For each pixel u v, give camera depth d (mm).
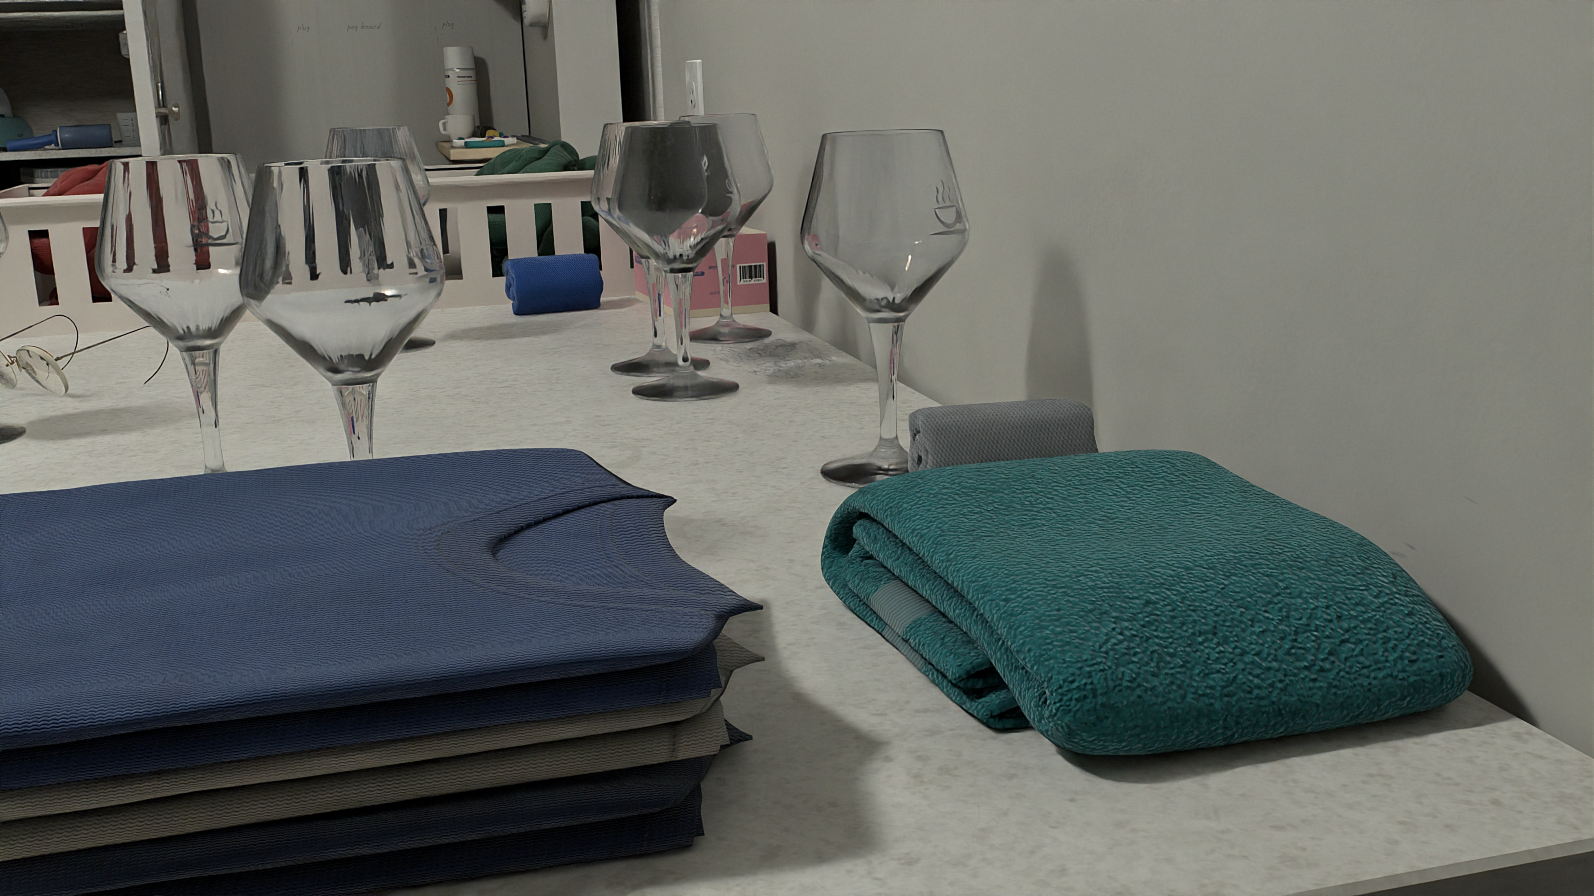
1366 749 508
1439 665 522
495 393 1141
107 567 550
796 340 1326
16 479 930
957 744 522
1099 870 437
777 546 748
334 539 572
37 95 4182
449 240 1818
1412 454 585
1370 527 615
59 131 3583
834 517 675
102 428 1066
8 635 484
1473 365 548
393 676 424
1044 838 457
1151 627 512
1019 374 942
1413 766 495
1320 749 509
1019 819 469
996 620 520
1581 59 486
